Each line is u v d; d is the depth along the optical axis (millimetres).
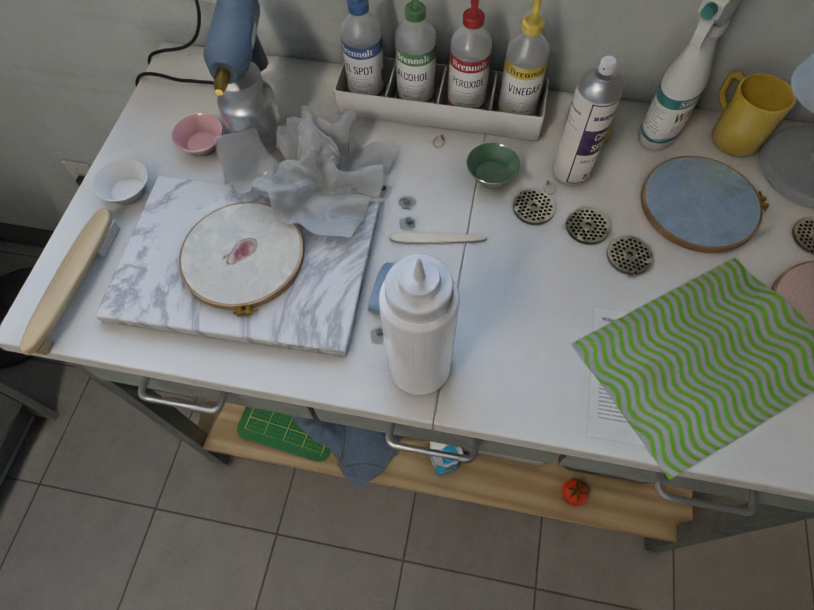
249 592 1427
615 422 715
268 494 1533
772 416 715
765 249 826
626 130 932
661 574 1433
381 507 1514
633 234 841
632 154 909
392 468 1363
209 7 965
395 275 559
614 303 790
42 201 1654
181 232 829
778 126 932
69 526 1503
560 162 858
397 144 925
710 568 1438
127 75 1142
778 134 903
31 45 1121
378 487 1537
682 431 707
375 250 835
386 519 1500
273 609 1409
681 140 921
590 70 742
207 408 825
